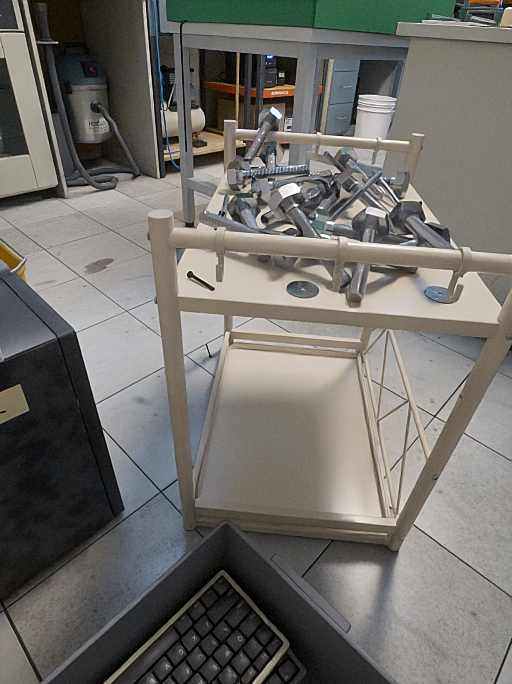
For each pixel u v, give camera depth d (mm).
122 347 1157
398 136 1197
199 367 1106
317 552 727
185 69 1499
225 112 3032
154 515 767
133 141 2431
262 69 2628
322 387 1033
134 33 2040
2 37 1610
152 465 854
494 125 1021
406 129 1173
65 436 573
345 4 1130
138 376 1066
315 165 2840
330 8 1096
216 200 699
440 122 1104
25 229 1764
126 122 2402
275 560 523
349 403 993
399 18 1338
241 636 522
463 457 908
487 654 612
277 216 518
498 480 864
